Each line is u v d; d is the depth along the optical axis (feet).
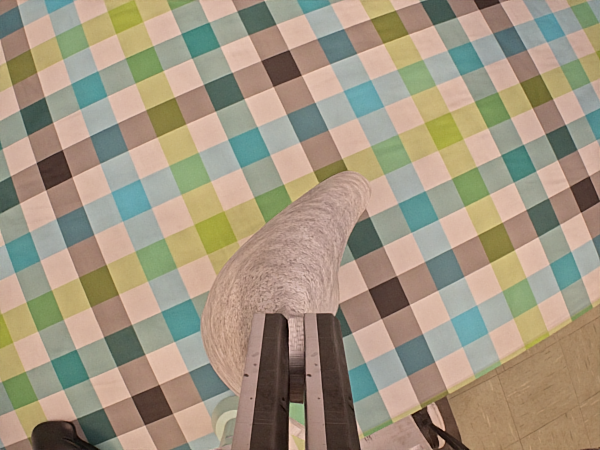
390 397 1.914
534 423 4.249
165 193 1.948
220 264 1.932
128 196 1.938
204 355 1.892
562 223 2.029
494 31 2.105
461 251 1.990
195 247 1.933
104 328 1.880
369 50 2.057
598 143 2.081
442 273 1.977
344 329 1.932
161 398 1.864
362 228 1.977
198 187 1.957
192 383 1.878
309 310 0.452
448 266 1.981
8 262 1.881
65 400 1.839
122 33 2.006
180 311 1.904
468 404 4.236
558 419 4.264
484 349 1.954
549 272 2.003
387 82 2.046
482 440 4.208
